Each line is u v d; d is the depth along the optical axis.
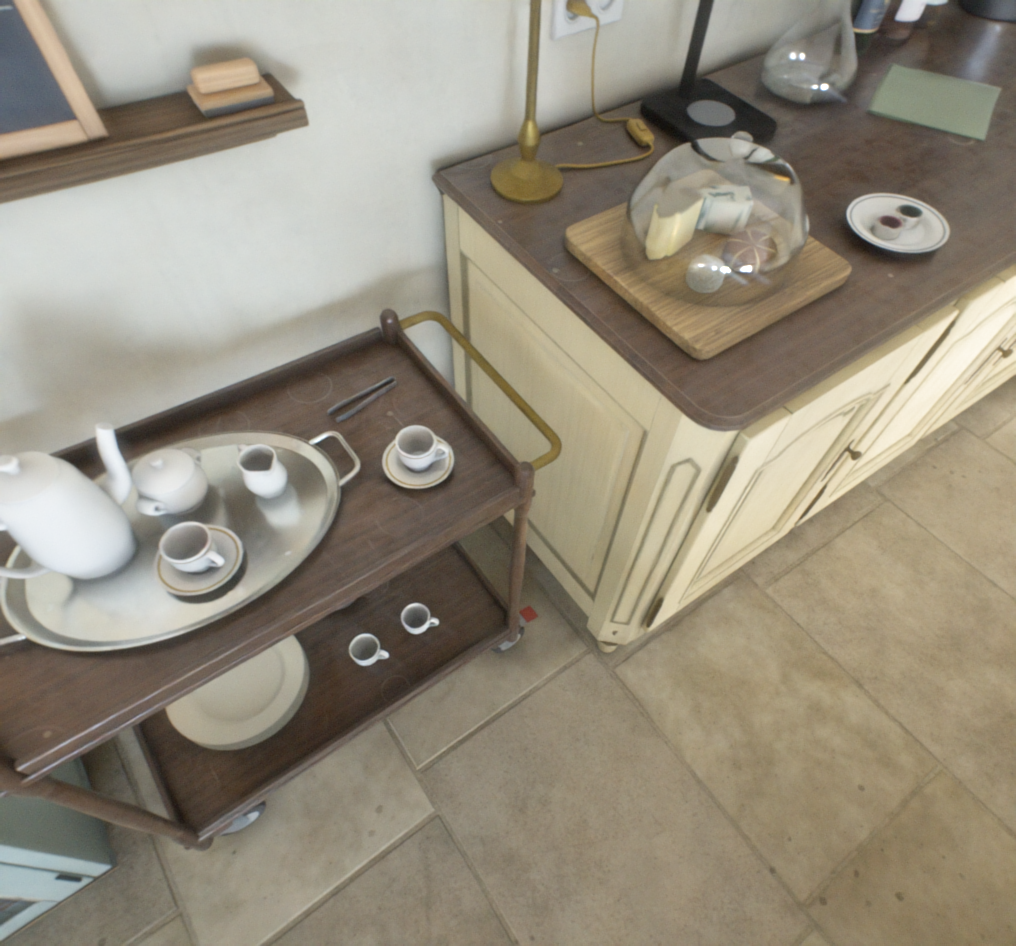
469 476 1.059
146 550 0.949
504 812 1.473
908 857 1.478
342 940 1.335
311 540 0.972
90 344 1.041
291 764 1.323
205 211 1.002
